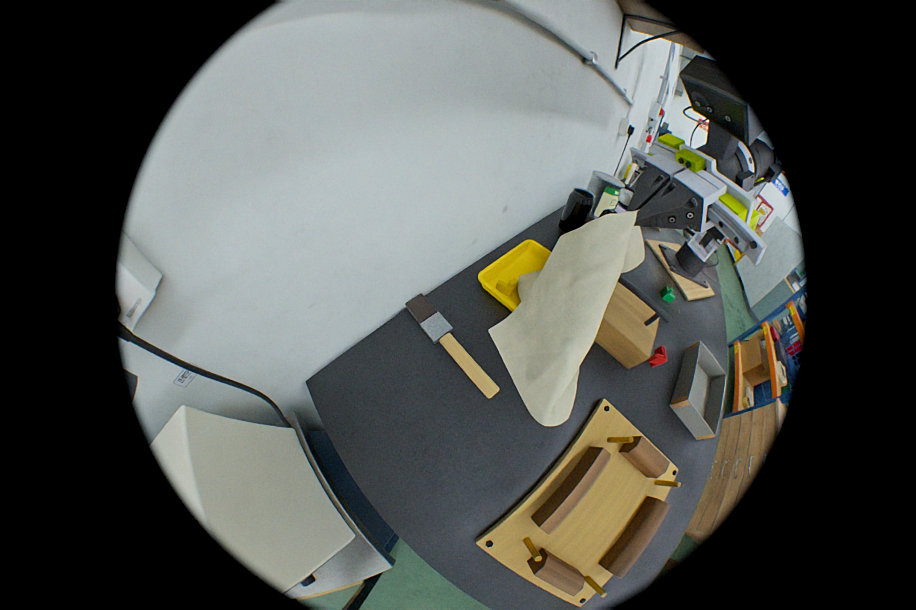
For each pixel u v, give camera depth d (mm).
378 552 123
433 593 295
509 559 108
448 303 344
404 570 385
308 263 176
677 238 519
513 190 350
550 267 237
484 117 199
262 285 145
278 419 257
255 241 120
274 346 190
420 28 79
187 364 69
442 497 173
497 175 293
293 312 192
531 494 165
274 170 100
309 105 86
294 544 60
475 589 83
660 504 95
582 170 521
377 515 239
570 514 138
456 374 272
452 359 286
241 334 145
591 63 180
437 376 271
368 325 310
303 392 278
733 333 1002
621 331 243
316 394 243
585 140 406
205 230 76
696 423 156
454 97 157
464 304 342
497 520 152
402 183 199
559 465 182
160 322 54
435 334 297
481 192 296
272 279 152
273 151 90
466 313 332
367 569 99
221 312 116
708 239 276
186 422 52
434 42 97
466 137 207
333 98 94
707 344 260
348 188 160
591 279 179
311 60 59
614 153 670
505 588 81
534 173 357
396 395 253
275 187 109
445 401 250
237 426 116
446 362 283
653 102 663
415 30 79
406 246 266
